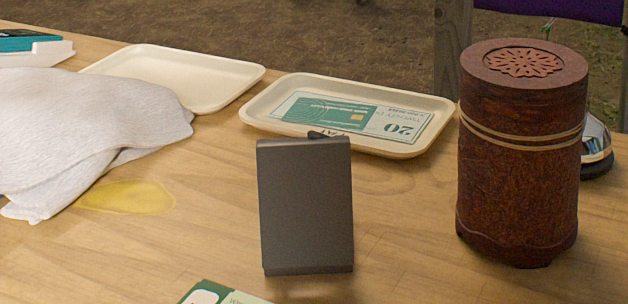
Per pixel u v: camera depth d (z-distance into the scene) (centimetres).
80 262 60.8
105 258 61.2
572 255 59.7
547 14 251.4
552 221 57.5
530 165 55.8
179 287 57.7
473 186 58.6
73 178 68.5
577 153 57.4
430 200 67.2
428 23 364.4
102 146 71.0
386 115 81.0
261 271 59.1
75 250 62.2
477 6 261.6
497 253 58.5
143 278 58.8
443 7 226.3
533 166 55.8
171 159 75.0
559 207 57.4
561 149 55.9
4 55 89.8
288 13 383.2
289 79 88.3
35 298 57.1
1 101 76.3
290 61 328.2
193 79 91.2
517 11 253.8
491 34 349.2
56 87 78.1
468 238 60.2
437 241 61.8
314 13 382.0
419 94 83.1
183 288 57.6
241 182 70.8
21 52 92.5
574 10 247.1
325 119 80.4
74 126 72.3
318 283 57.6
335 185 55.4
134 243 62.8
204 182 71.0
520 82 54.9
